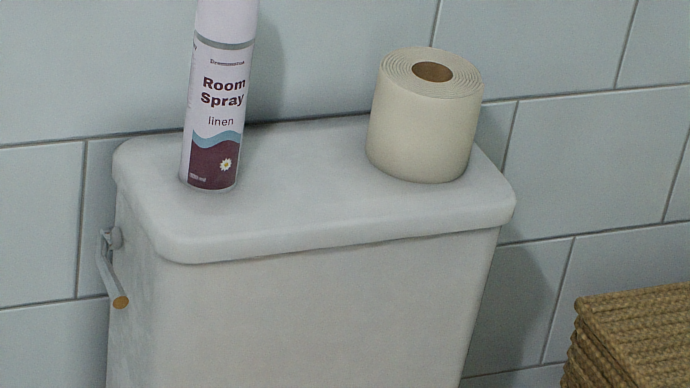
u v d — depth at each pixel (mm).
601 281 2304
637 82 2119
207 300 1810
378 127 1867
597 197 2209
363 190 1851
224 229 1765
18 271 1932
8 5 1735
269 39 1878
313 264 1836
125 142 1862
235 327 1848
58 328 2001
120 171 1833
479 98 1849
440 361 2002
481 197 1878
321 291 1864
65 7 1761
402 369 1985
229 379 1891
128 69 1832
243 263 1798
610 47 2070
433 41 1964
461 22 1963
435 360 1997
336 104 1964
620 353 2094
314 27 1891
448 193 1872
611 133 2153
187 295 1797
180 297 1797
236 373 1889
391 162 1871
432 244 1885
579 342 2180
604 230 2249
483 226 1886
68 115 1837
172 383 1866
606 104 2121
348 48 1925
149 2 1794
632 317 2145
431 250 1890
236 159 1800
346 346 1929
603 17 2038
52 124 1836
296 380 1931
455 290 1941
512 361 2330
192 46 1846
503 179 1913
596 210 2222
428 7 1933
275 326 1869
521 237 2199
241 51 1717
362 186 1857
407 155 1859
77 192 1900
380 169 1885
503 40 2002
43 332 1996
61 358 2029
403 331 1949
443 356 1998
